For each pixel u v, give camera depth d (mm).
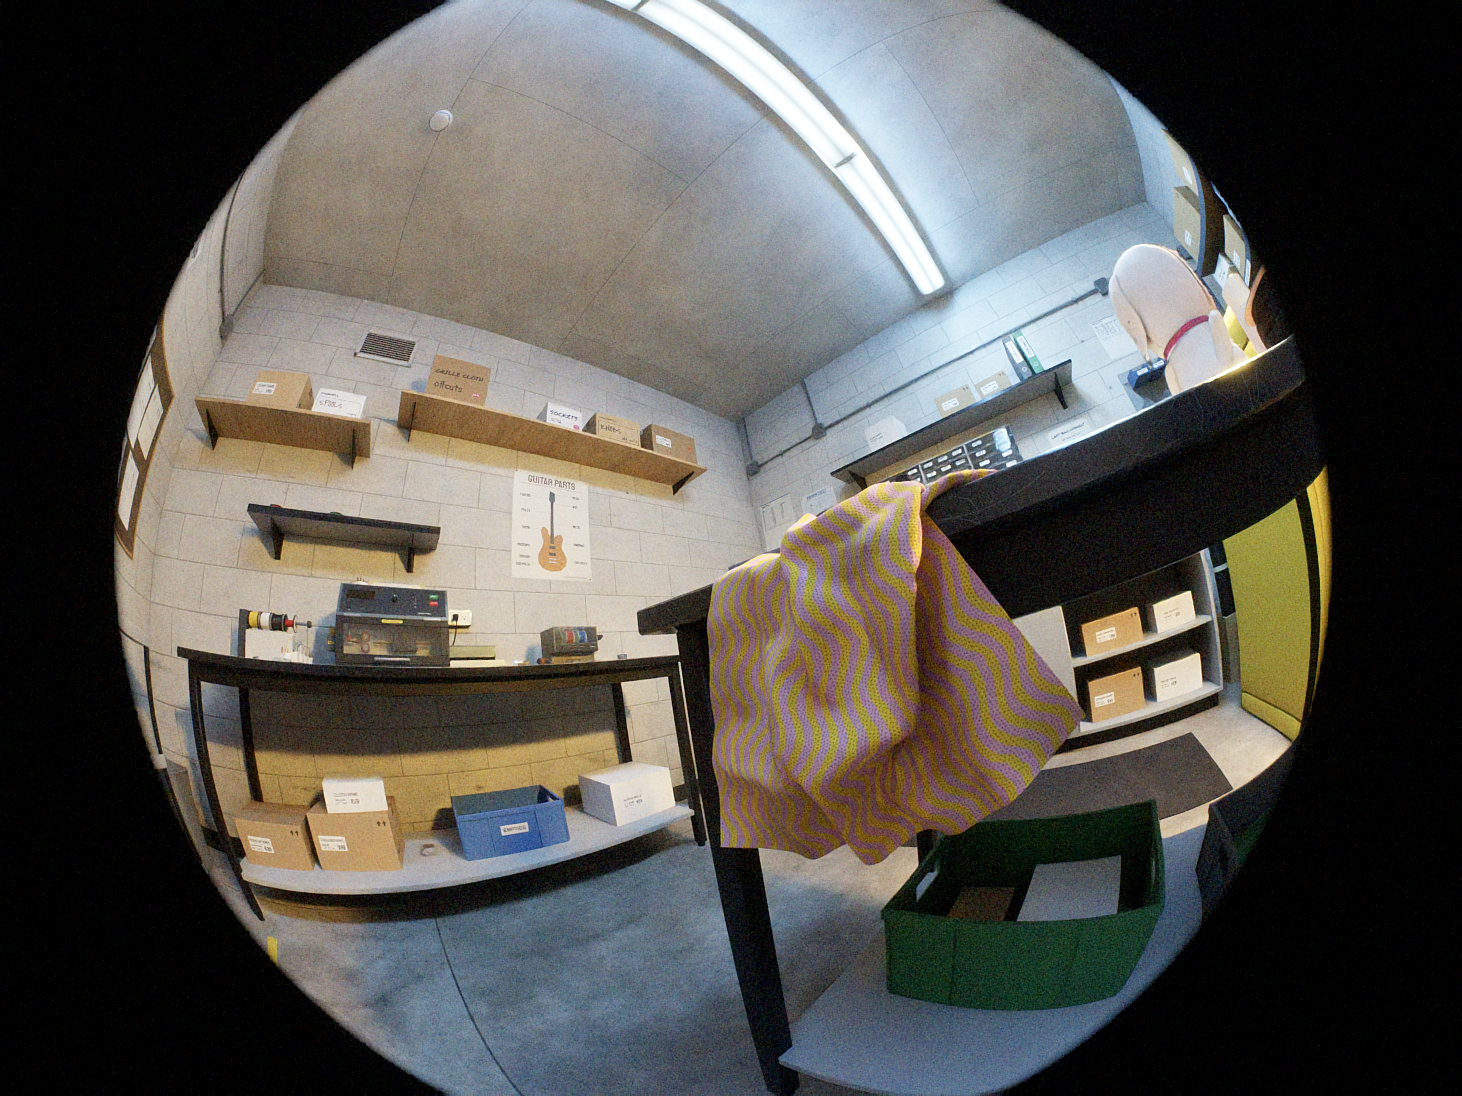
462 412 1579
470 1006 350
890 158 1274
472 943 607
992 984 222
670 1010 461
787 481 3154
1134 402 1341
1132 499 156
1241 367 67
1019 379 1876
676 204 1525
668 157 1260
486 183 1131
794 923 766
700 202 1533
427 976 397
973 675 189
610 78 811
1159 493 142
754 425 3471
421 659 1060
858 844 215
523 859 952
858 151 1219
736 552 3046
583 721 1808
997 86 673
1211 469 111
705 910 891
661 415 2930
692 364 2767
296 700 890
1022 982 193
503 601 1721
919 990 292
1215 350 110
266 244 652
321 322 1201
